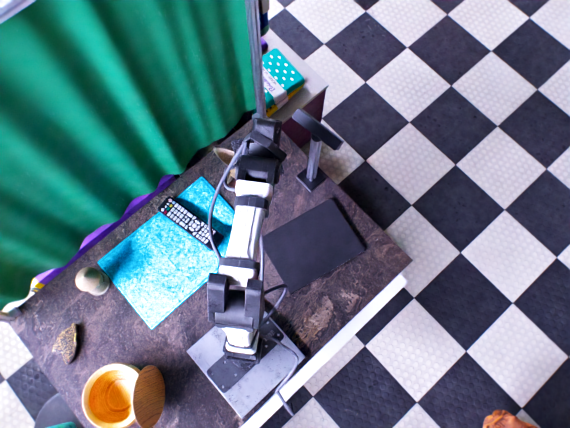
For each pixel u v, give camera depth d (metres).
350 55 2.506
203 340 1.226
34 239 1.117
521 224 2.238
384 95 2.437
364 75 2.471
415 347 2.079
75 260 1.439
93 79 0.892
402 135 2.372
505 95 2.435
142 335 1.245
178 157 1.298
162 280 1.282
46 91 0.830
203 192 1.354
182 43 0.978
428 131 2.378
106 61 0.866
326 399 2.019
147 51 0.928
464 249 2.204
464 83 2.456
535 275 2.169
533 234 2.224
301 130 2.168
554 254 2.197
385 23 2.562
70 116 0.917
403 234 2.226
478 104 2.420
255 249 0.837
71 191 1.088
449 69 2.480
